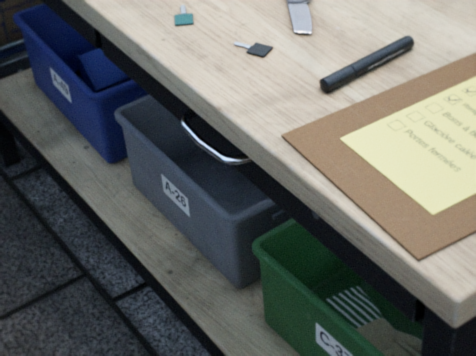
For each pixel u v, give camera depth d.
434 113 1.041
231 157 1.162
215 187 1.896
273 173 1.030
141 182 1.869
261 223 1.620
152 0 1.272
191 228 1.745
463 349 1.004
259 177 1.194
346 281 1.681
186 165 1.954
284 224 1.545
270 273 1.516
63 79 1.999
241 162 1.162
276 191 1.171
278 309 1.553
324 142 1.014
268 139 1.029
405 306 1.028
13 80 2.235
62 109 2.105
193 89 1.113
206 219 1.663
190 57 1.161
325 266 1.664
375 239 0.909
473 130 1.014
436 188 0.947
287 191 1.146
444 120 1.030
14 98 2.179
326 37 1.179
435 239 0.893
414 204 0.932
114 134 1.937
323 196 0.958
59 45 2.205
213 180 1.913
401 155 0.989
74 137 2.054
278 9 1.236
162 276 1.721
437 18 1.197
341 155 0.996
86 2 1.282
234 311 1.648
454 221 0.910
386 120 1.036
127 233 1.814
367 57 1.111
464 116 1.034
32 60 2.149
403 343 1.538
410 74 1.107
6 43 2.482
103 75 2.141
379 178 0.964
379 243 0.905
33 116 2.121
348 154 0.997
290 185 1.008
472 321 0.983
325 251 1.642
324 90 1.087
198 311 1.652
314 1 1.247
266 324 1.621
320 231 1.118
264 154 1.029
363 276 1.077
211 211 1.628
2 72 2.453
